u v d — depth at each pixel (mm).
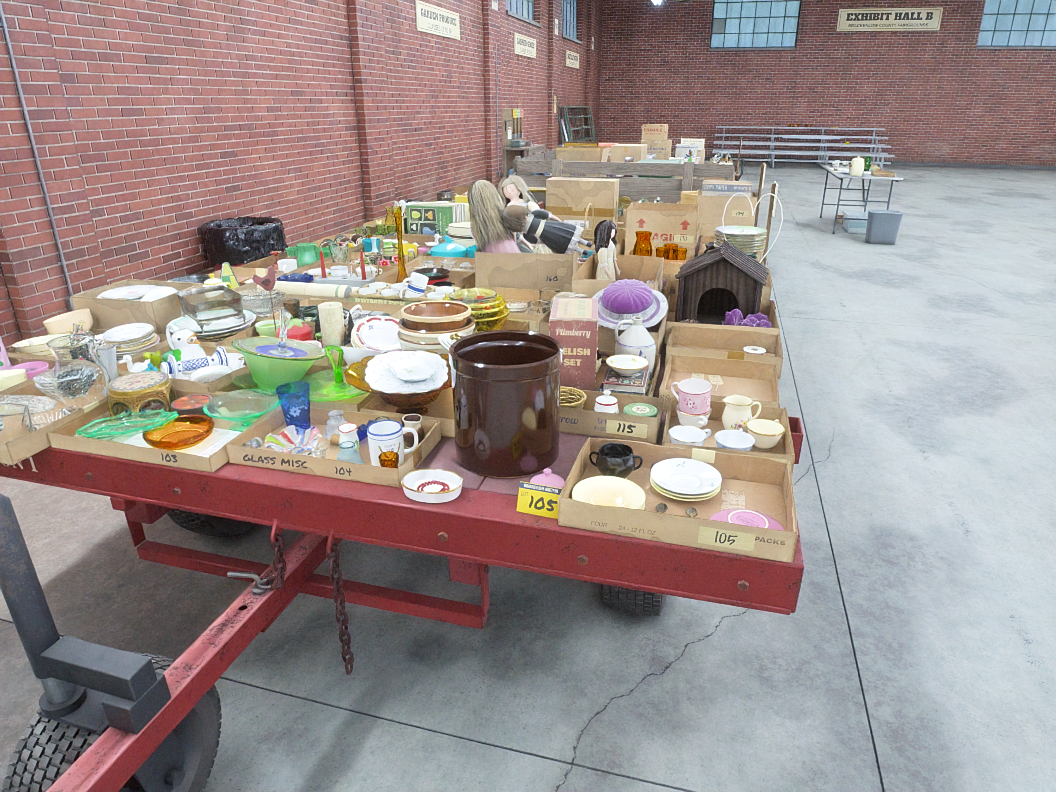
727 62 19519
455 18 9589
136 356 2068
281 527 1508
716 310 2574
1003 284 6356
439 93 9392
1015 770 1682
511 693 1937
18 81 3663
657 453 1505
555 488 1345
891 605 2263
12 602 1179
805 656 2057
